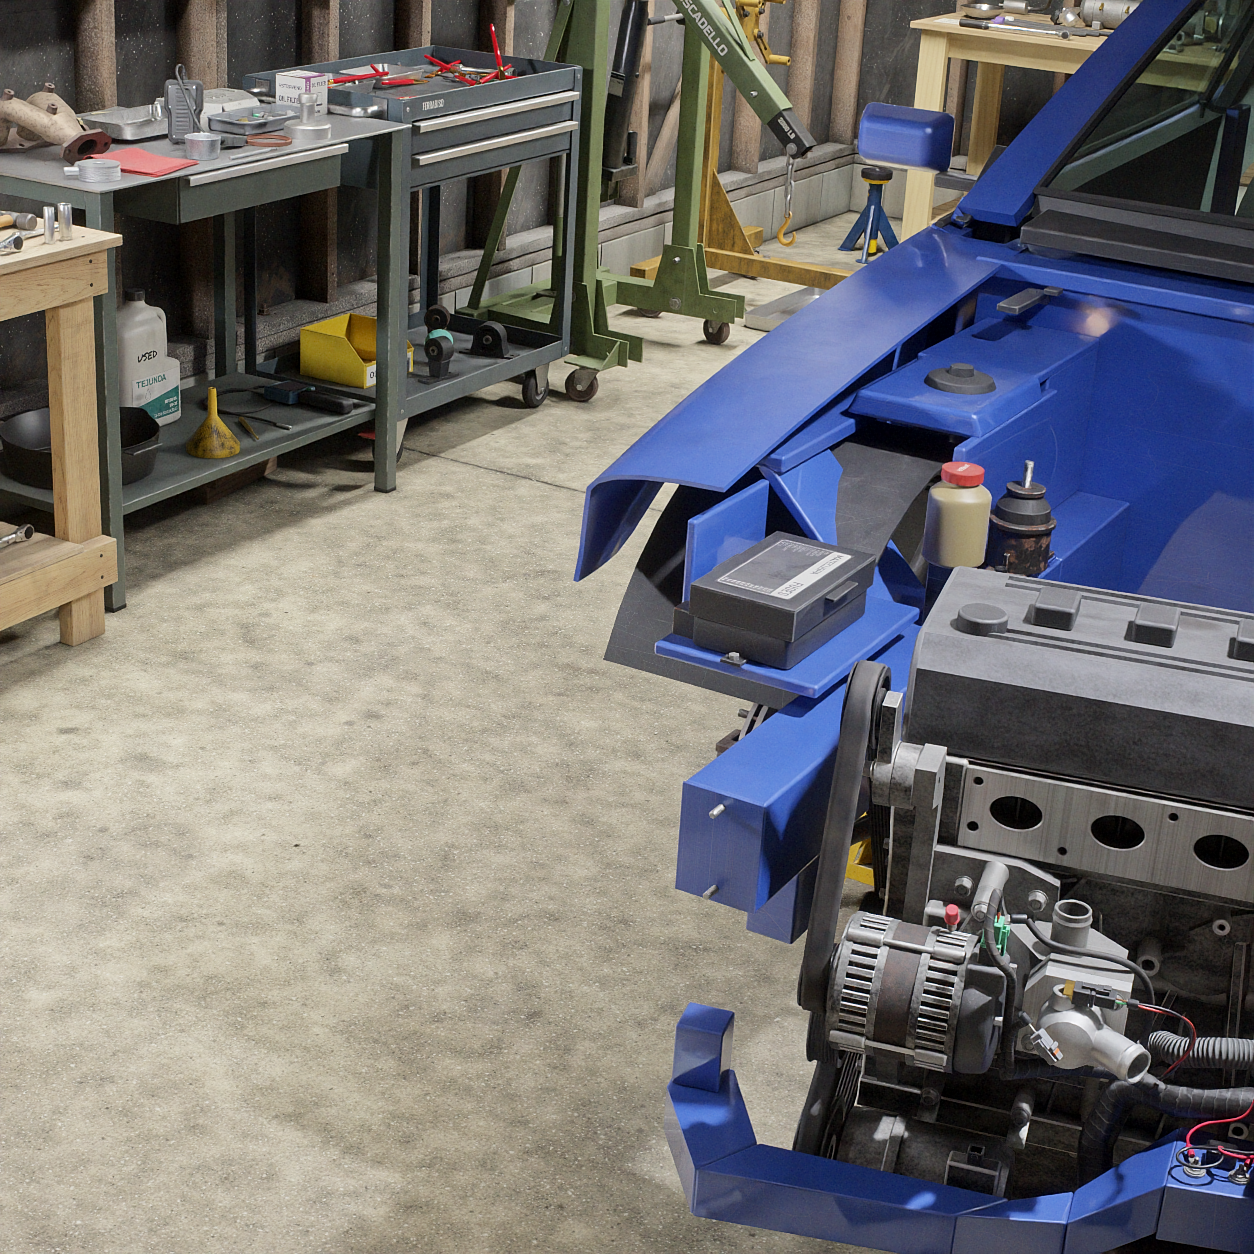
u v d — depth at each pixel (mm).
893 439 2695
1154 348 2920
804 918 2314
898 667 2424
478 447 5500
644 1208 2721
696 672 2524
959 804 2059
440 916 3355
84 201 4085
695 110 6204
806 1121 2117
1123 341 2939
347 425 5002
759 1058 3045
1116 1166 2042
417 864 3502
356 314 5632
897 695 1983
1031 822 2055
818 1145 2104
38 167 4206
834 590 2344
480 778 3797
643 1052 3043
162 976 3152
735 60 5768
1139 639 2049
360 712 4018
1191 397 2915
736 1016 3141
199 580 4572
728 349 6496
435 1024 3078
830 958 1968
